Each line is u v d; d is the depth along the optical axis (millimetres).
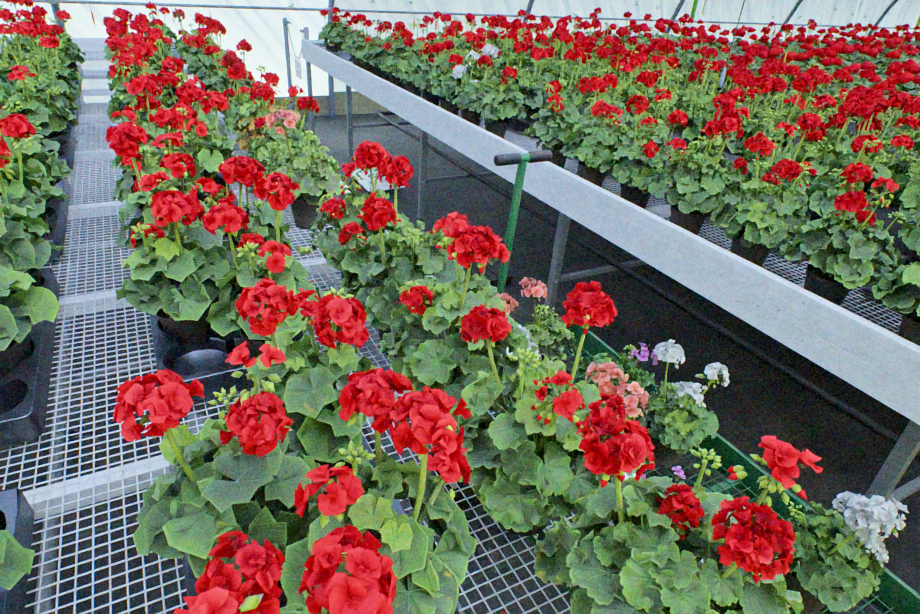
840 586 1092
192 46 3121
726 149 2344
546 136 2200
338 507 521
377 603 371
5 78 2354
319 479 520
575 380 1854
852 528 1024
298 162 1581
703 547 616
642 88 2873
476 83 2748
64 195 1400
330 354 748
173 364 1051
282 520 627
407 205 4062
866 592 1096
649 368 2553
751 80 2367
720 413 2317
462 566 604
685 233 1645
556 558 631
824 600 1082
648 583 542
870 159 1870
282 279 995
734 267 1521
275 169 1644
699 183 1778
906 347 1194
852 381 1305
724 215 1594
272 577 426
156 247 990
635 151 1859
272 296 692
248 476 601
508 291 3077
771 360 2138
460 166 3966
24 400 908
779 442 511
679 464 2059
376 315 1034
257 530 602
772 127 2187
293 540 645
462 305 861
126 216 1238
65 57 2969
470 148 2628
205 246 1065
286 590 598
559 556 626
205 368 1103
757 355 2181
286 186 978
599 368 1317
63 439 1594
